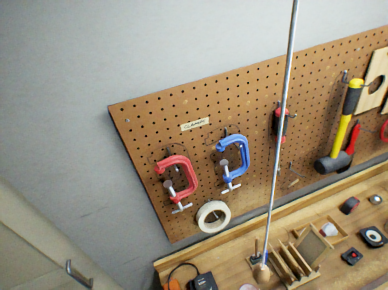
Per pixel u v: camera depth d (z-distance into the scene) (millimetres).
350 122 714
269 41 475
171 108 457
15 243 588
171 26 392
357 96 563
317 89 574
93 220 602
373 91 662
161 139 494
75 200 542
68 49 359
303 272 711
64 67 372
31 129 411
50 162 462
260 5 424
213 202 687
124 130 449
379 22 550
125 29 370
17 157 432
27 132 411
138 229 693
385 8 531
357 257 764
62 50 357
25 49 340
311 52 499
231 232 859
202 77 469
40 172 467
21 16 317
